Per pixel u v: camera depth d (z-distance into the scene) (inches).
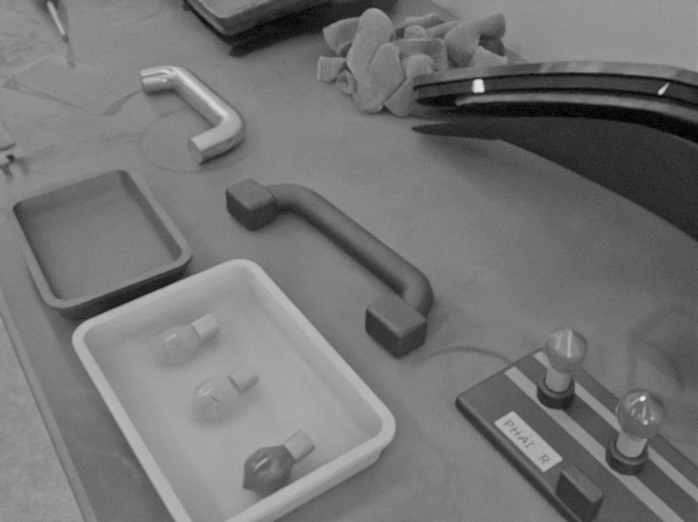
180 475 18.23
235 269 21.90
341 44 32.08
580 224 24.89
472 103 27.08
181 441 18.91
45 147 28.27
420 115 28.09
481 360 20.88
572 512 17.14
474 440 19.06
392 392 20.14
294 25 34.62
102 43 33.98
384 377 20.50
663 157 20.99
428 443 19.01
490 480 18.25
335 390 19.61
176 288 21.23
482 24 31.22
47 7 35.56
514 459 18.24
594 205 25.58
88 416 19.64
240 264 21.89
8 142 28.14
